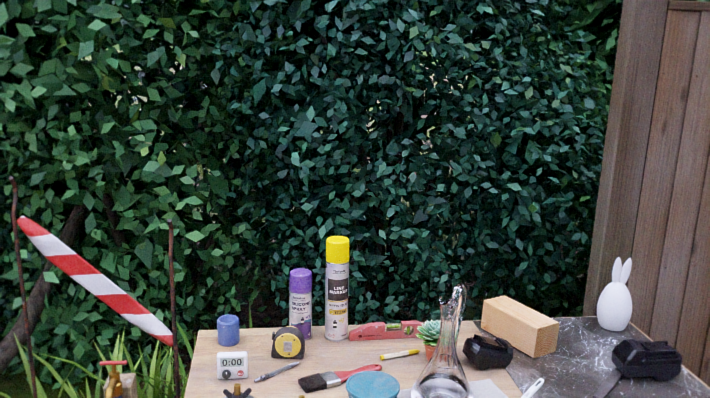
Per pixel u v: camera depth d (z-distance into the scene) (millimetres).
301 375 1634
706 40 1871
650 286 2072
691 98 1913
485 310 1877
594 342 1838
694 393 1592
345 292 1784
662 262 2049
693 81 1899
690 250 2057
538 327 1718
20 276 1868
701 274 2082
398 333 1833
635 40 1842
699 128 1945
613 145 1932
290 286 1782
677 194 1992
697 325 2134
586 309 2107
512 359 1732
